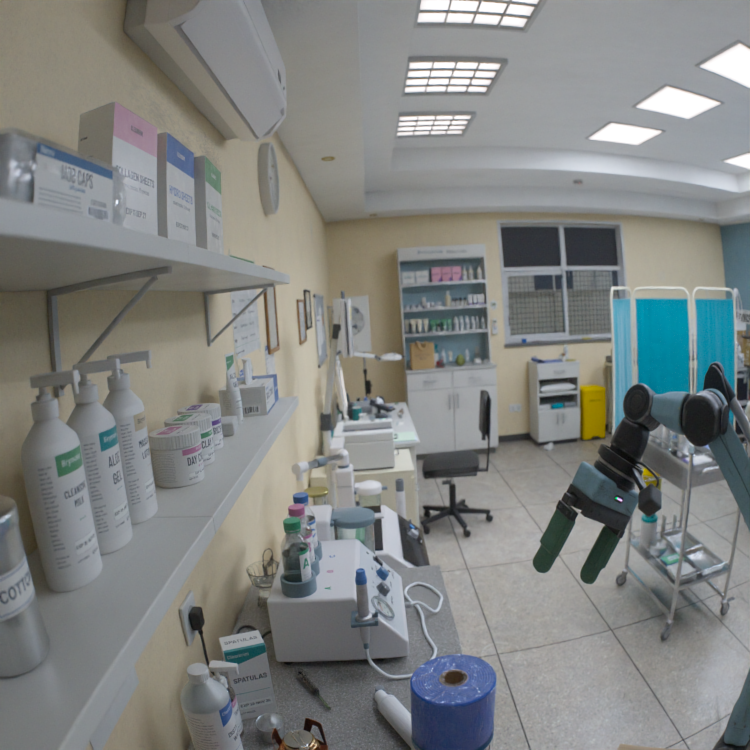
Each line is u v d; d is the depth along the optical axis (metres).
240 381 1.434
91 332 0.769
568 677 2.279
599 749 1.735
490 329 6.477
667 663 2.140
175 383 1.158
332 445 2.843
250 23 1.042
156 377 1.046
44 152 0.343
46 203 0.356
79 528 0.476
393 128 3.558
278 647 1.182
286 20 1.515
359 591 1.114
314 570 1.269
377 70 2.508
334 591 1.197
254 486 1.873
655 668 2.138
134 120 0.654
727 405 0.535
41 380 0.458
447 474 4.096
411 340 6.474
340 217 6.081
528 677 2.352
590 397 6.207
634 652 2.322
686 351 4.576
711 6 1.518
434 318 6.440
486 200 5.808
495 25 2.317
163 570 0.520
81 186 0.412
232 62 1.091
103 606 0.439
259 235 2.217
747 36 1.613
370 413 4.840
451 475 4.091
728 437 0.539
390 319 6.472
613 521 0.650
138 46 0.877
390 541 1.842
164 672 0.902
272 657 1.232
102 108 0.591
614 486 0.630
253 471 0.928
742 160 4.096
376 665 1.182
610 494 0.632
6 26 0.411
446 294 6.248
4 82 0.452
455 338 6.467
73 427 0.535
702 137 3.743
